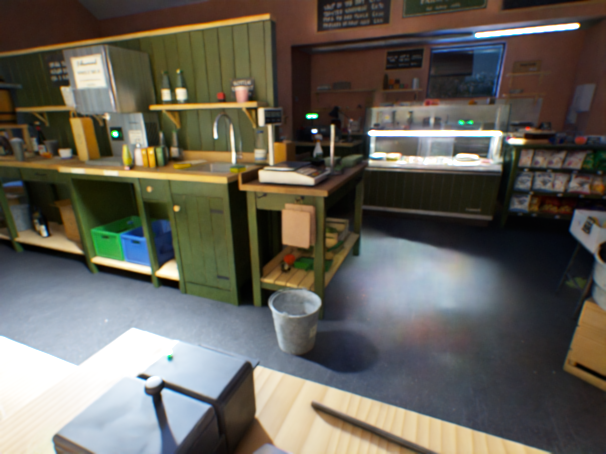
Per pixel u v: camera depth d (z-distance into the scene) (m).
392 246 3.239
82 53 2.267
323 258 1.951
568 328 1.973
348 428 0.370
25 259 3.094
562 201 3.512
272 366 1.717
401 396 1.521
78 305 2.313
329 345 1.866
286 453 0.315
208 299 2.359
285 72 5.780
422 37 5.130
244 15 5.735
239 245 2.215
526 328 1.980
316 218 1.869
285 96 5.918
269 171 1.923
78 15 6.543
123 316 2.175
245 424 0.353
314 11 5.289
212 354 0.365
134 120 2.577
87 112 2.472
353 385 1.588
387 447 0.348
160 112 2.699
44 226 3.207
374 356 1.775
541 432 1.338
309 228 1.833
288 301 1.932
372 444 0.352
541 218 3.999
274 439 0.359
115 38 2.621
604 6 4.031
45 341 1.944
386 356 1.773
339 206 4.324
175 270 2.507
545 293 2.356
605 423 1.372
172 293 2.448
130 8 6.442
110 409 0.290
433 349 1.819
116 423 0.276
